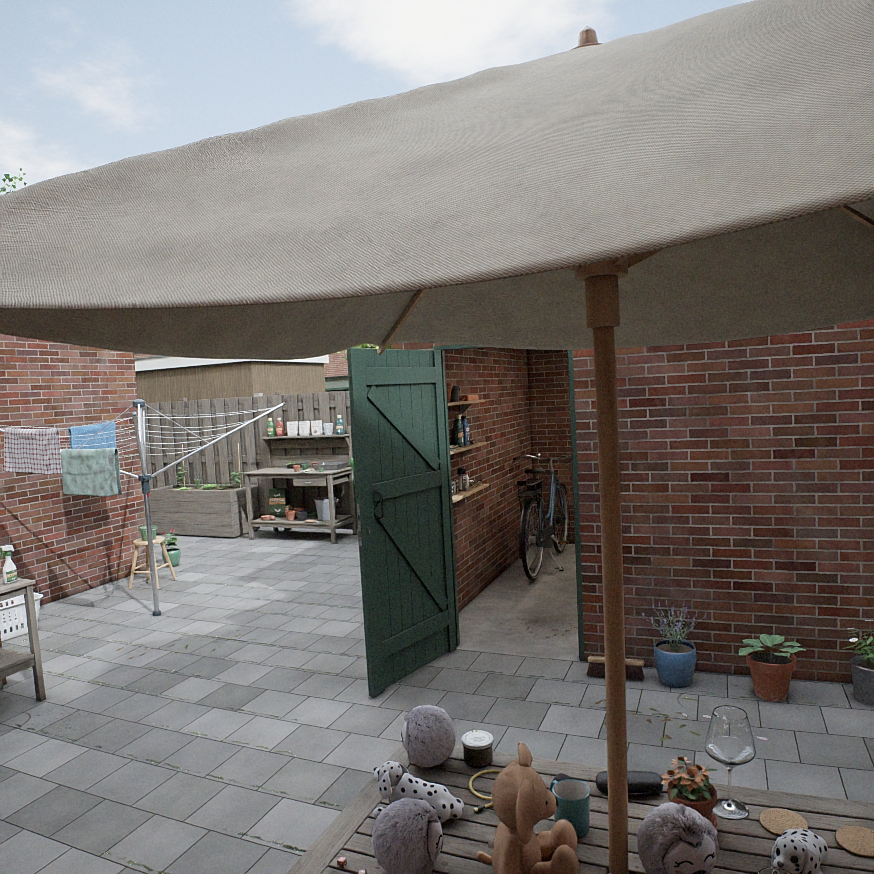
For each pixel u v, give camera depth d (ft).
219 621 17.344
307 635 16.013
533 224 1.695
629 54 2.830
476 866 4.428
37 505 19.385
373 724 11.445
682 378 12.448
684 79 2.208
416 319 7.336
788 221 4.912
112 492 15.943
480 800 5.183
